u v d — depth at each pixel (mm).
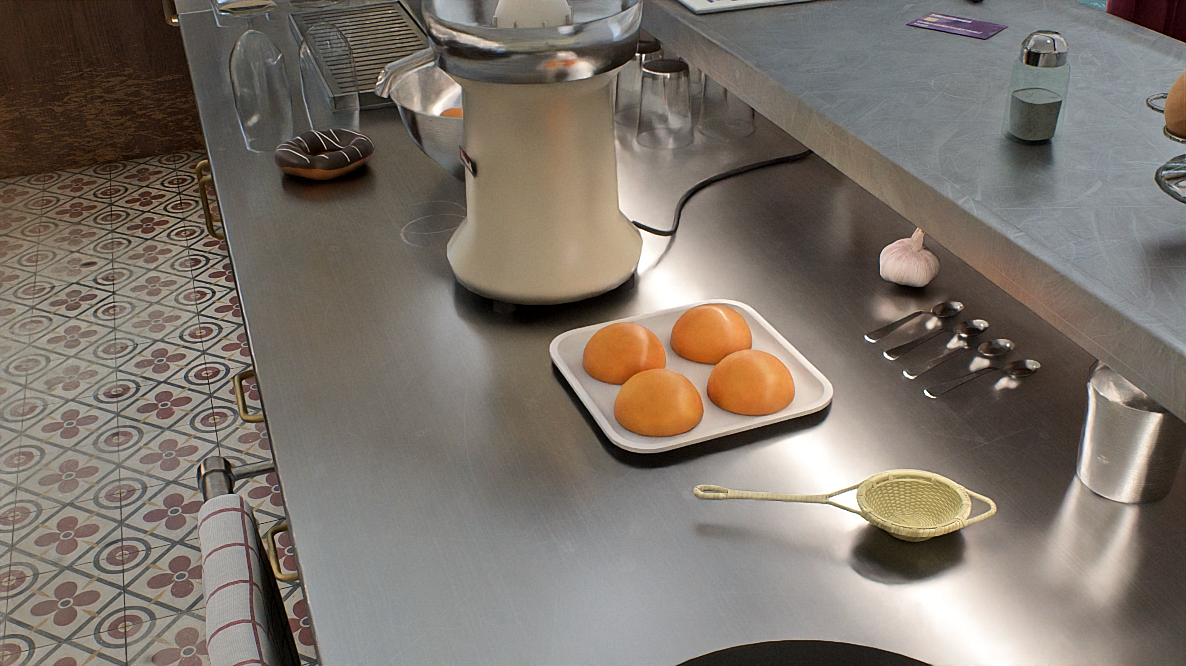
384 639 793
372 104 1648
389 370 1077
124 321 3018
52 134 3819
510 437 984
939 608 802
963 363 1058
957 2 1303
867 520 849
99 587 2180
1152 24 3622
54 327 3003
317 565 857
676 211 1329
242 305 1190
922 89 1072
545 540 873
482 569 849
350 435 993
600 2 1162
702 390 1029
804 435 974
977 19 1248
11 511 2377
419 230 1320
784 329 1117
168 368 2820
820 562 844
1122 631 778
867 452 952
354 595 830
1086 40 1180
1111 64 1117
